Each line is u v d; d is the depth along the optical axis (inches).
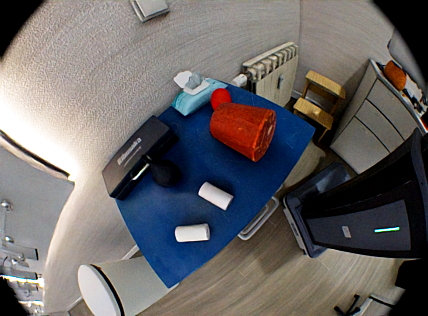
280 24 16.42
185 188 11.01
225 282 28.76
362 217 6.72
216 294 27.43
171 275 8.20
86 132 10.49
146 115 15.34
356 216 7.66
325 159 34.97
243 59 19.31
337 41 14.20
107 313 7.82
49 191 6.82
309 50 25.30
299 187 27.69
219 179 10.61
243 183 10.01
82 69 6.31
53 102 5.65
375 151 16.72
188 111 13.51
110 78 9.16
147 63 10.83
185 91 13.69
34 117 4.36
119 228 24.61
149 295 17.04
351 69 17.32
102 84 8.93
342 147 28.30
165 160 9.68
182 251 8.93
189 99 13.08
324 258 23.25
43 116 5.30
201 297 27.68
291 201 26.42
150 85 13.00
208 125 13.12
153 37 8.92
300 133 10.36
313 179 26.92
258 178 9.86
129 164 11.04
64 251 13.29
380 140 13.80
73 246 15.24
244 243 32.64
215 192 9.07
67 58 4.33
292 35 21.54
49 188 6.75
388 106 7.58
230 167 10.79
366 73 12.29
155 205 11.03
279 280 25.09
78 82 6.80
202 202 10.19
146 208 11.12
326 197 14.76
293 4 11.73
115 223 22.69
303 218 21.66
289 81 30.34
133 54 9.05
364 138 18.91
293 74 29.32
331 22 10.23
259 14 12.46
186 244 9.10
